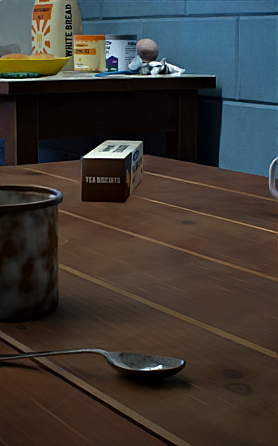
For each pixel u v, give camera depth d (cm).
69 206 101.6
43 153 287.8
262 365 51.6
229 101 209.4
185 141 210.1
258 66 198.9
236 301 64.6
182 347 54.7
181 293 66.6
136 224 91.8
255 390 47.8
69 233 87.3
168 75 206.2
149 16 231.8
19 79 182.8
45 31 232.6
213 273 72.4
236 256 78.3
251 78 201.3
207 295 66.1
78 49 223.1
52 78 187.1
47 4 232.7
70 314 61.3
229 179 122.2
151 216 96.0
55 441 41.6
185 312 61.9
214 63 211.6
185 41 219.9
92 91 190.2
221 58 209.2
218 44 209.5
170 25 224.4
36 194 65.0
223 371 50.6
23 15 253.6
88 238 85.1
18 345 55.2
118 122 199.4
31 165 135.5
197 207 101.6
